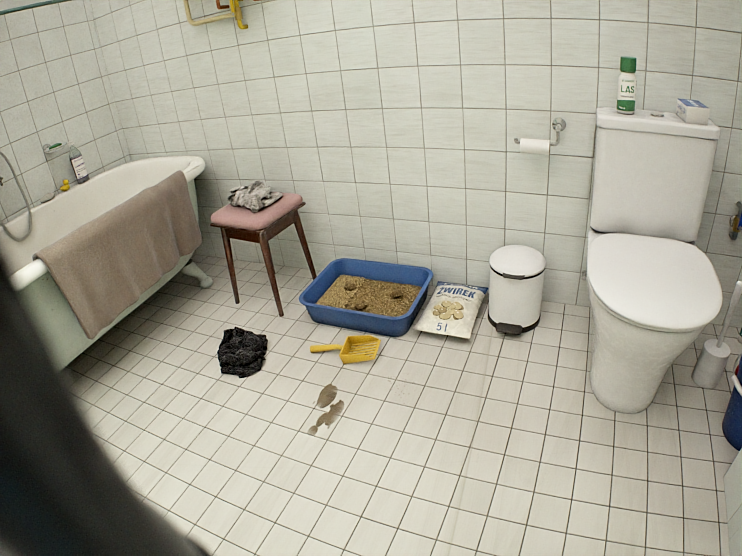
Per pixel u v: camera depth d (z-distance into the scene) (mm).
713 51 1106
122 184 2238
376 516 1134
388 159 1790
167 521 115
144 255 1691
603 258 1204
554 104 1422
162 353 1829
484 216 1750
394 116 1683
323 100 1763
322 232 2118
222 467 1316
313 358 1709
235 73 1850
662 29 1146
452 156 1676
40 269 1312
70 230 2036
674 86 1219
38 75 1794
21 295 67
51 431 73
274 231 1853
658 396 1318
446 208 1801
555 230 1656
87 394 1647
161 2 1789
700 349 1454
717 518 930
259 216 1764
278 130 1920
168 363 1770
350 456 1313
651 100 1275
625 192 1306
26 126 1798
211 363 1744
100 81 2121
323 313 1829
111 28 1970
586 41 1271
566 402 1371
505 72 1436
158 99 2093
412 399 1479
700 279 1058
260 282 2226
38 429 70
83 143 2107
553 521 1043
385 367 1624
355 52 1604
